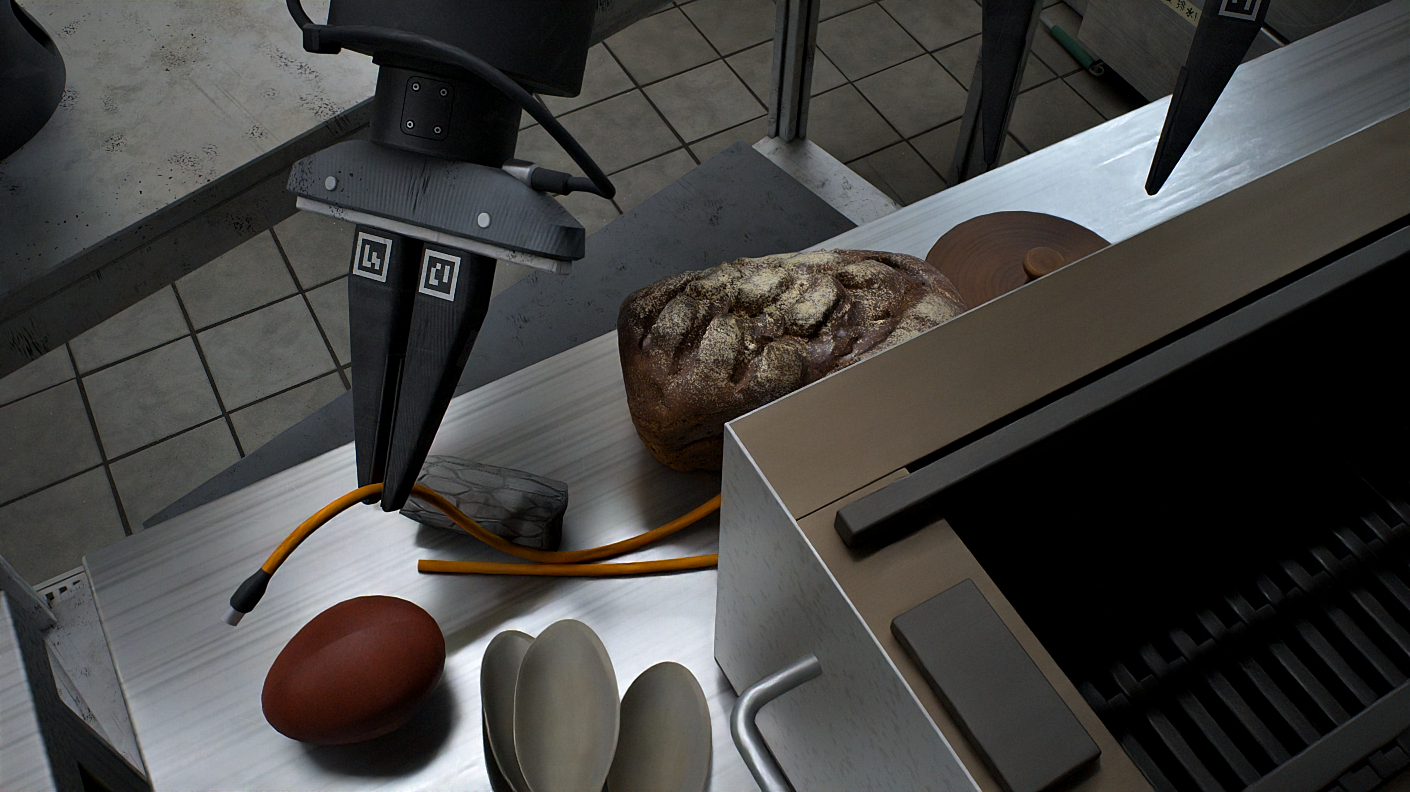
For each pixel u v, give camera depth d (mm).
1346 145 474
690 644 564
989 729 330
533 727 504
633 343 557
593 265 1427
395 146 464
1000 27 611
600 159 1886
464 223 466
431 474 573
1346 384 569
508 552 570
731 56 2034
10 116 680
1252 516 527
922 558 367
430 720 541
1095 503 527
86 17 759
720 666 542
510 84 426
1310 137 768
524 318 1379
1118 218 725
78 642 1253
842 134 1926
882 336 545
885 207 1626
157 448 1569
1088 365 410
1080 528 523
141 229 663
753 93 1982
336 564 586
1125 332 419
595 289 1405
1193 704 477
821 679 412
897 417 397
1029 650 350
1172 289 430
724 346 537
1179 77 617
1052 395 411
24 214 662
